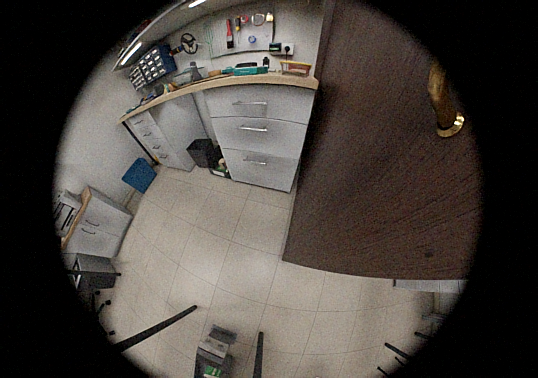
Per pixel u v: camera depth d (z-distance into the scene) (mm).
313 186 433
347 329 441
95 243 370
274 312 578
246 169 896
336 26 161
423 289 273
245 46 433
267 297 641
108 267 463
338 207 192
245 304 607
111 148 613
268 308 595
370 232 95
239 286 678
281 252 819
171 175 1211
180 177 1188
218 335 417
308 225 371
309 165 620
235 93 404
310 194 456
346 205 165
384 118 82
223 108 481
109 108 415
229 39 367
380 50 50
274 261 784
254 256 802
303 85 303
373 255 79
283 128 526
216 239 855
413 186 51
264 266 764
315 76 557
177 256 747
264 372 284
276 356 371
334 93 271
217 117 536
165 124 694
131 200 1003
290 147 618
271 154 702
